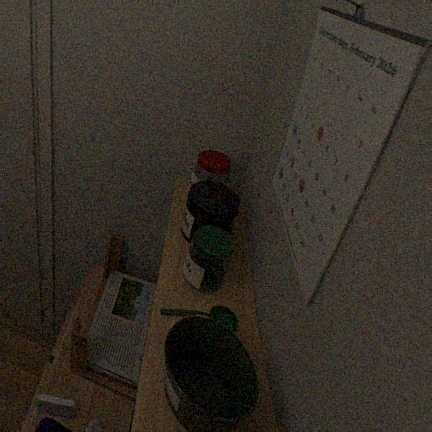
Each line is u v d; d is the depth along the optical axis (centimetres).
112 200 106.7
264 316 49.1
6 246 132.8
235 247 66.4
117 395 76.8
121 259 114.2
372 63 31.0
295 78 56.0
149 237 106.0
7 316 153.1
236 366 40.4
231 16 75.4
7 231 129.0
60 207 116.7
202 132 87.5
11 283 141.5
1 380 133.8
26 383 133.0
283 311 42.7
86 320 95.9
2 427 119.1
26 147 109.7
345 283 30.2
